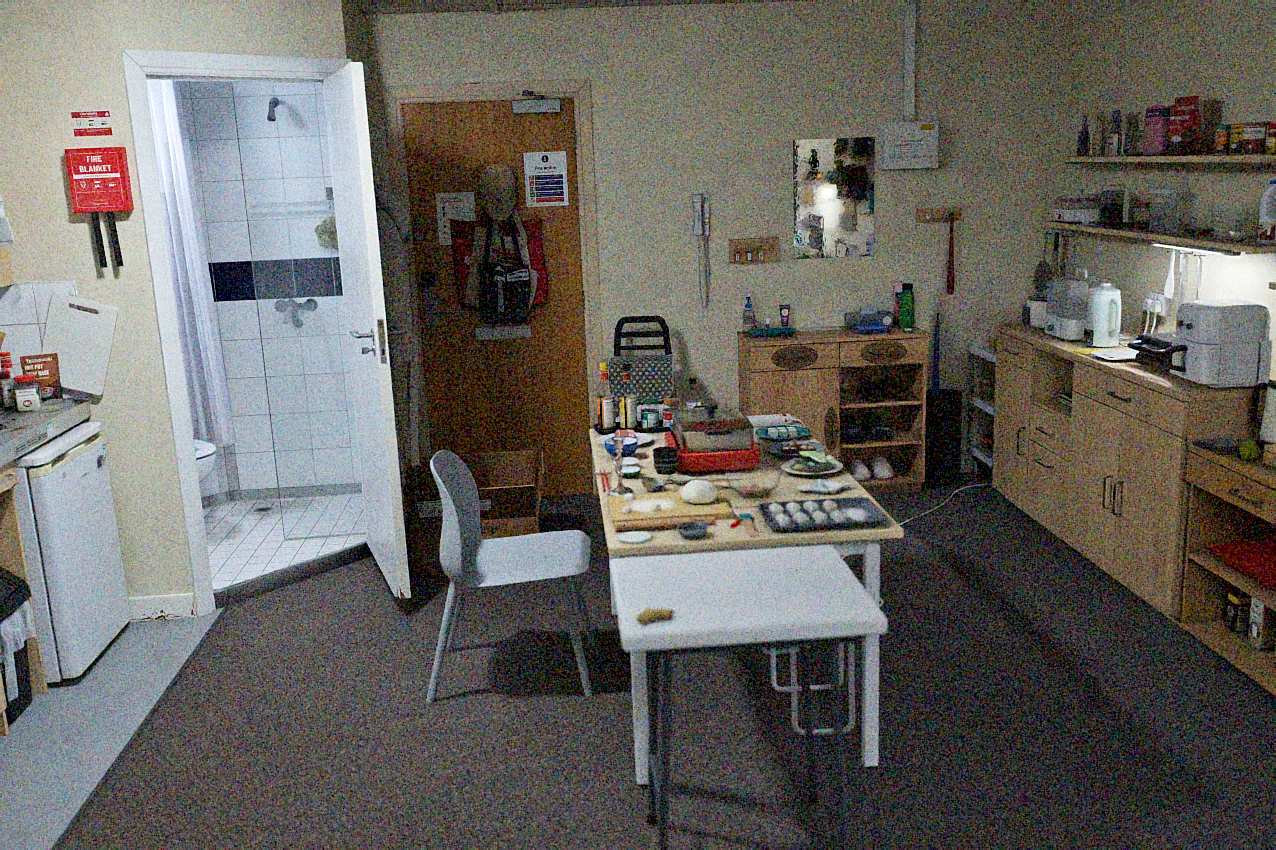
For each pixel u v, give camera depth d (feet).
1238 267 14.325
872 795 10.503
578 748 11.555
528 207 19.036
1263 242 13.033
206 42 14.574
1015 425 17.943
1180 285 15.269
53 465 13.329
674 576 9.514
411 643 14.259
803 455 12.126
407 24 18.251
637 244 19.310
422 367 19.489
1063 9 18.683
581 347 19.627
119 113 13.936
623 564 9.843
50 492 12.955
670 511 10.817
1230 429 13.179
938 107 19.199
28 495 12.884
